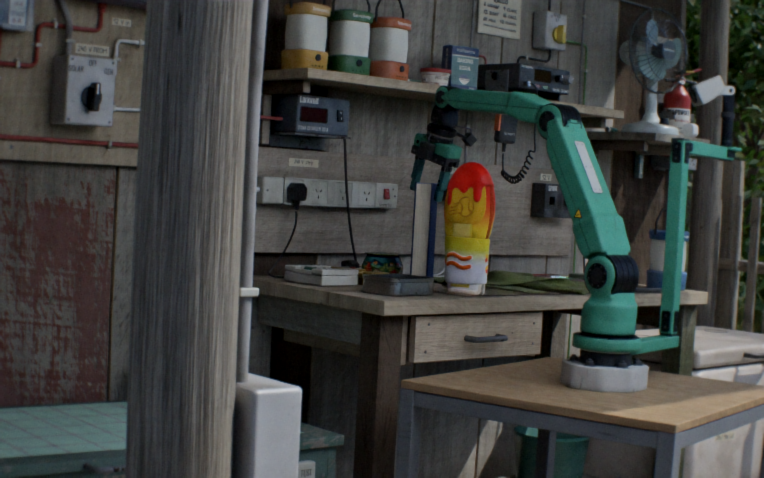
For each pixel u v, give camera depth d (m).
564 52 3.664
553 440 2.875
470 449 3.511
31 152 2.554
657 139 3.553
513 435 3.626
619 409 2.214
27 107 2.541
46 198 2.612
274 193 2.936
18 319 2.583
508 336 2.780
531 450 3.277
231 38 1.010
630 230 3.924
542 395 2.332
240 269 1.077
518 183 3.534
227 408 1.033
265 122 2.934
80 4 2.604
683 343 3.258
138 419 1.020
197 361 1.009
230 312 1.029
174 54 1.000
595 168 2.549
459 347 2.682
